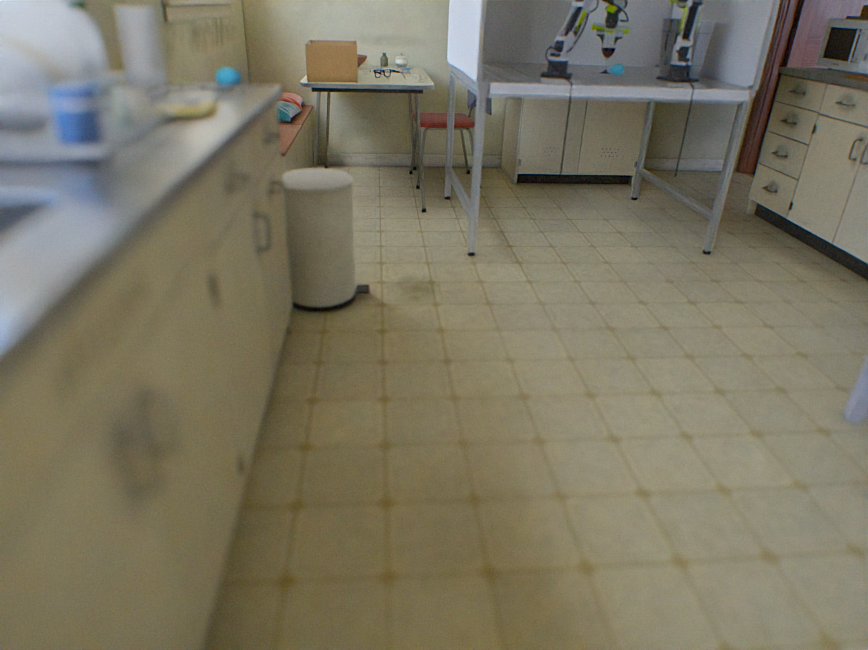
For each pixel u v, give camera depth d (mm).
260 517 1503
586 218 3706
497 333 2381
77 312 644
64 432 613
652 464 1722
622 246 3292
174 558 938
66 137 1013
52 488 588
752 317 2575
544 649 1214
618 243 3331
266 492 1580
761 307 2666
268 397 1765
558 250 3206
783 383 2120
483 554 1423
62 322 573
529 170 4279
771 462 1742
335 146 4632
